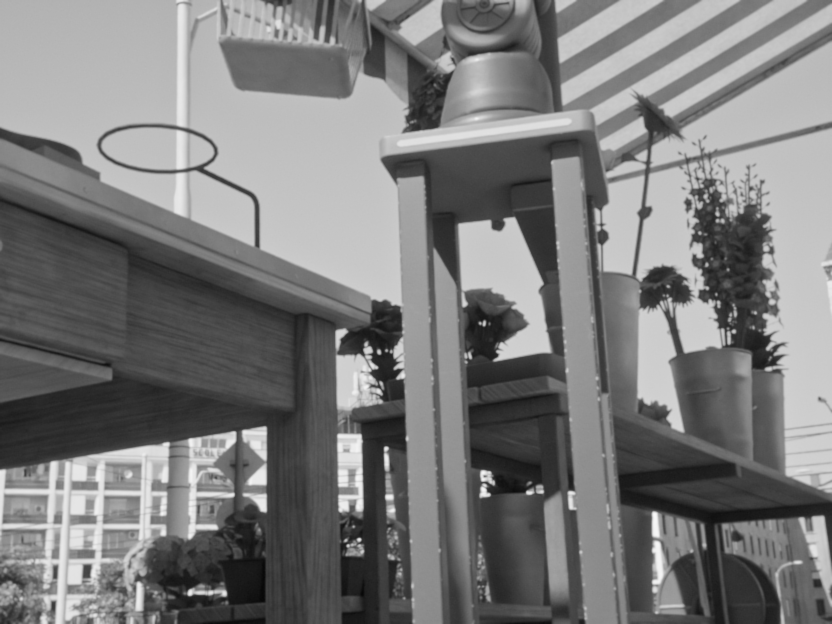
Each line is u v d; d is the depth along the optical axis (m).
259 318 1.306
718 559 2.817
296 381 1.345
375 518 1.616
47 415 1.563
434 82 3.185
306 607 1.273
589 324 0.999
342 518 1.812
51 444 1.548
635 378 1.996
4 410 1.607
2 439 1.596
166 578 1.963
